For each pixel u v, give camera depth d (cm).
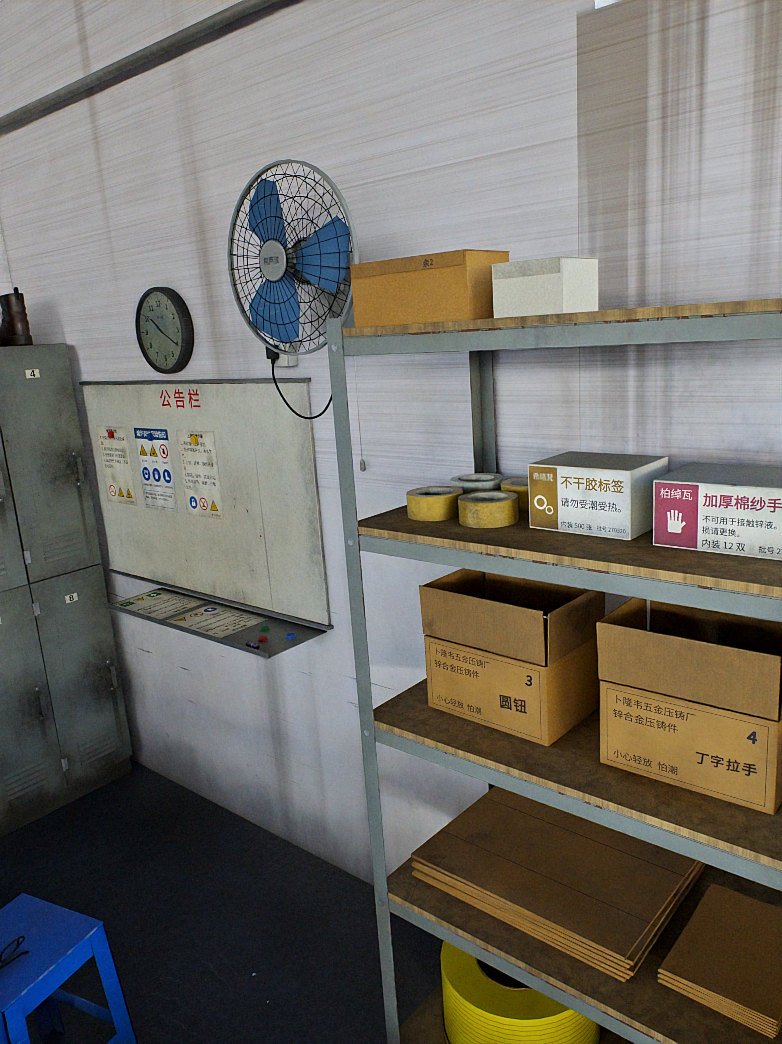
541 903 165.3
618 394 172.4
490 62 174.0
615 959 151.9
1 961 180.9
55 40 273.2
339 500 235.0
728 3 142.6
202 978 232.4
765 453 155.8
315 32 202.3
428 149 188.9
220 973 233.8
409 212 196.3
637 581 123.3
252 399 247.6
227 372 254.5
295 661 265.7
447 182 187.6
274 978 230.6
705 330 108.4
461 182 185.2
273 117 217.7
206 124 235.1
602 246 167.3
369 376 216.6
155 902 265.3
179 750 328.5
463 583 179.3
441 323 135.8
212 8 223.1
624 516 136.5
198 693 309.1
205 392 261.8
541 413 185.5
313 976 230.4
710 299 155.9
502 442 194.1
